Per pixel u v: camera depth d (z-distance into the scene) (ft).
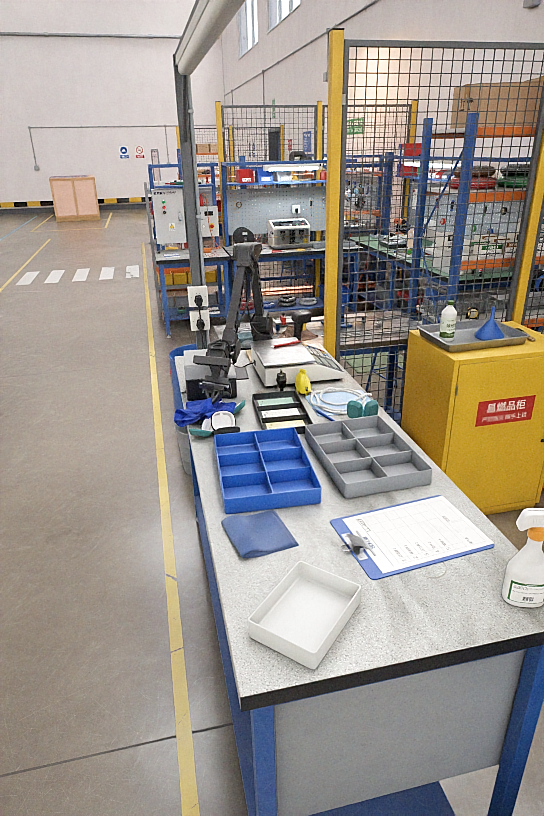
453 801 5.358
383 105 19.386
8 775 5.667
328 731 3.830
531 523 3.476
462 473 8.894
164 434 12.415
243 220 19.557
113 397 14.344
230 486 5.068
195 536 9.114
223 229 19.844
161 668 6.803
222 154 18.831
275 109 38.903
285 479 5.140
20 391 14.832
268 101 40.605
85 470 11.077
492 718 4.214
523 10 13.959
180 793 5.476
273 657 3.389
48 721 6.198
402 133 20.960
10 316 21.713
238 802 5.389
